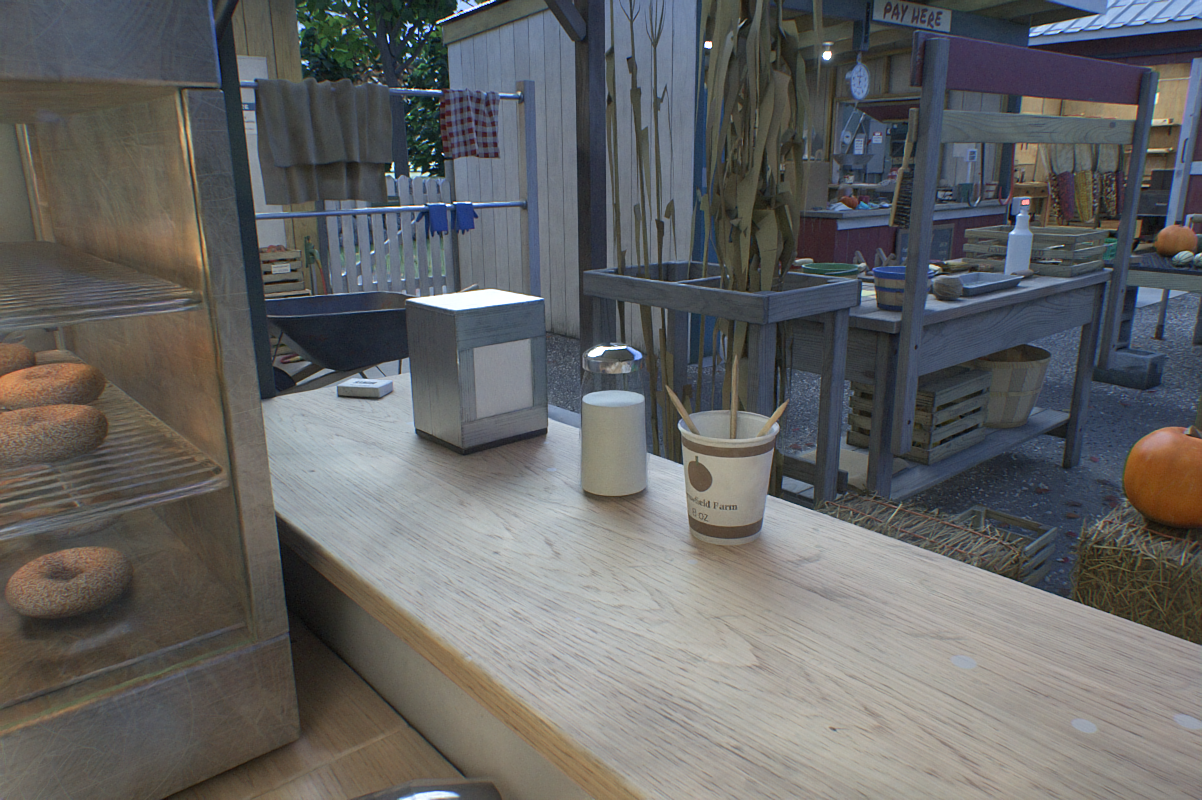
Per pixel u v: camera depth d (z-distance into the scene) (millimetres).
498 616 571
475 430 885
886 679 499
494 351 883
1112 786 412
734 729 456
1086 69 2988
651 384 2711
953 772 423
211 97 505
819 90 9532
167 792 573
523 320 896
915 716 465
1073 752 436
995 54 2565
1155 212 11416
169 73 489
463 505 756
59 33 452
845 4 6023
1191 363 5652
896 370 2627
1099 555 2001
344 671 737
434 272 7530
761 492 667
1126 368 5064
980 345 2969
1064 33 10158
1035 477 3679
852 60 9081
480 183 7148
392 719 673
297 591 830
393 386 1157
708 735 452
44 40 448
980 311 2835
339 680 724
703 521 674
